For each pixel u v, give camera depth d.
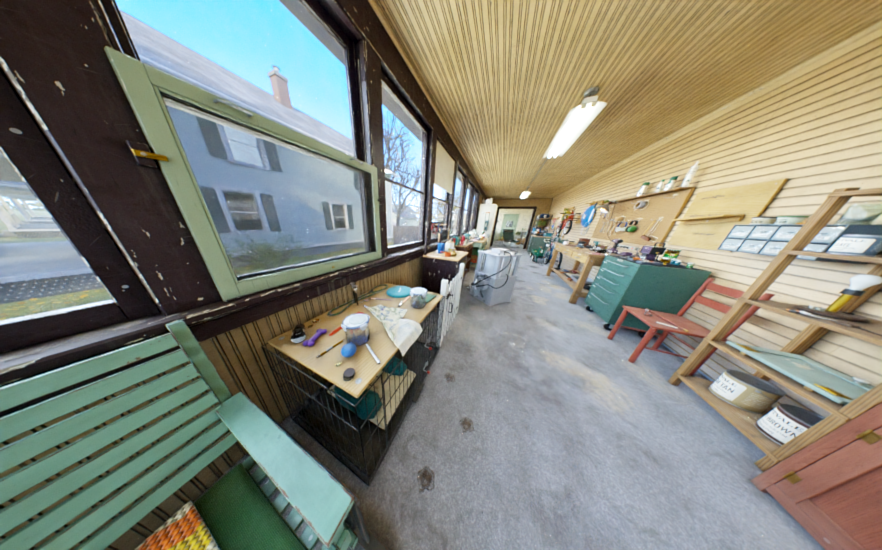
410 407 1.039
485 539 0.614
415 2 0.928
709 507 0.704
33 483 0.305
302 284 0.837
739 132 1.460
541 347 1.595
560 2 0.903
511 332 1.801
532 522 0.652
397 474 0.763
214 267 0.586
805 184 1.072
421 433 0.913
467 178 3.661
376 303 1.125
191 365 0.464
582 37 1.064
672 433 0.956
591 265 2.285
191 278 0.560
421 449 0.849
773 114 1.279
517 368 1.351
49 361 0.371
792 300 1.031
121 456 0.374
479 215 5.816
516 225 11.839
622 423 0.996
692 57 1.161
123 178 0.431
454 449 0.854
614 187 3.065
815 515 0.631
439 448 0.856
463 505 0.686
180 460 0.437
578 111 1.456
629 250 2.388
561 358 1.471
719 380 1.078
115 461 0.368
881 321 0.778
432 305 1.127
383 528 0.628
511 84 1.441
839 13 0.904
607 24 0.995
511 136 2.288
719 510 0.697
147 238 0.476
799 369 0.849
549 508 0.686
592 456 0.847
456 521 0.648
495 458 0.827
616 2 0.894
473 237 4.450
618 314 1.770
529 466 0.804
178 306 0.547
